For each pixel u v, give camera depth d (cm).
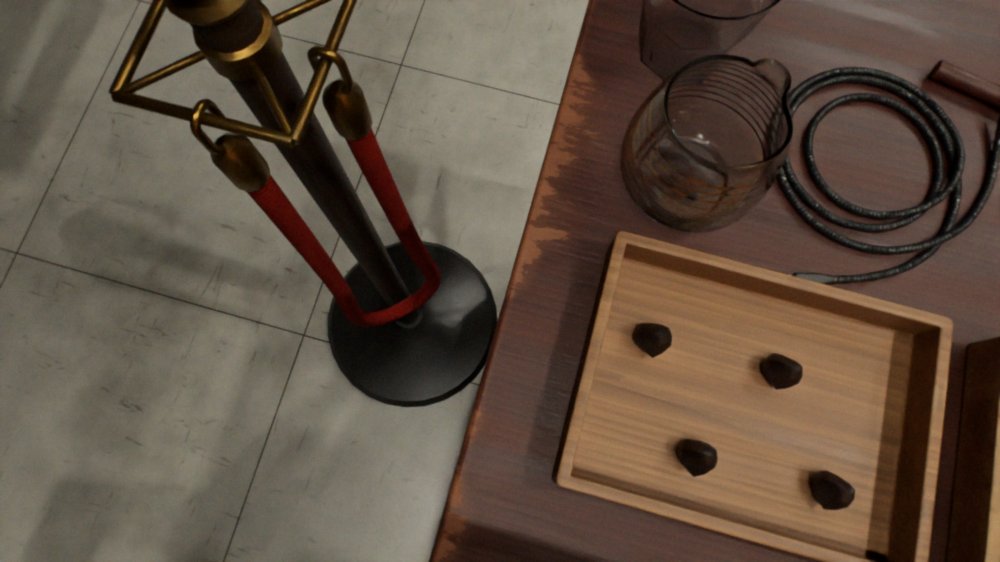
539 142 130.2
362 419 116.3
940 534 36.5
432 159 129.2
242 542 110.9
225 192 127.1
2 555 110.0
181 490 113.0
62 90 132.6
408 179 128.0
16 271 122.8
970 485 35.8
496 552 36.2
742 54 44.3
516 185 127.9
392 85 133.3
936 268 40.5
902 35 44.8
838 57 44.3
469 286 120.0
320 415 116.4
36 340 119.5
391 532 111.5
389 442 115.3
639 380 38.0
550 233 40.9
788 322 39.0
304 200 126.8
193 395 117.2
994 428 35.2
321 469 114.1
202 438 115.3
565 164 42.1
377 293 118.6
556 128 42.8
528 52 135.4
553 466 37.3
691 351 38.5
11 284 122.2
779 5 45.3
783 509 36.2
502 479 37.1
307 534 111.3
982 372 37.2
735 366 38.3
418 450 115.0
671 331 38.8
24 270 122.9
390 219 60.5
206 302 121.5
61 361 118.5
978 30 44.9
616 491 34.0
